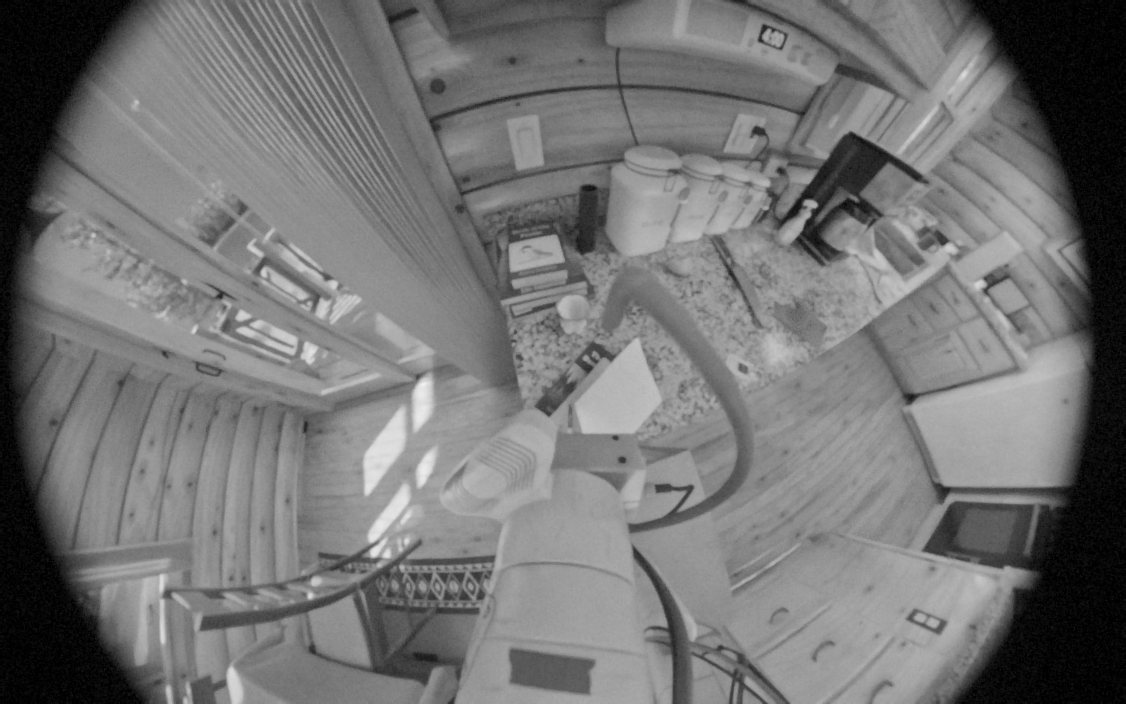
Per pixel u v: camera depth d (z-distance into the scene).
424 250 0.428
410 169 0.287
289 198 0.223
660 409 0.357
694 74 0.277
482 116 0.320
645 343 0.416
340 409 1.379
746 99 0.325
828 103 0.257
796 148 0.390
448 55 0.207
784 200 0.607
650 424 0.348
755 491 0.883
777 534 0.745
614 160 0.479
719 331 0.408
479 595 0.803
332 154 0.207
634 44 0.175
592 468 0.126
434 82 0.238
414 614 0.736
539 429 0.091
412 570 0.864
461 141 0.347
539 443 0.088
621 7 0.142
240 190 0.165
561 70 0.269
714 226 0.512
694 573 0.316
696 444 1.063
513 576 0.060
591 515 0.083
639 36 0.154
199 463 0.520
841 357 1.106
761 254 0.498
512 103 0.314
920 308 0.652
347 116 0.174
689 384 0.369
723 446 1.031
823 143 0.324
